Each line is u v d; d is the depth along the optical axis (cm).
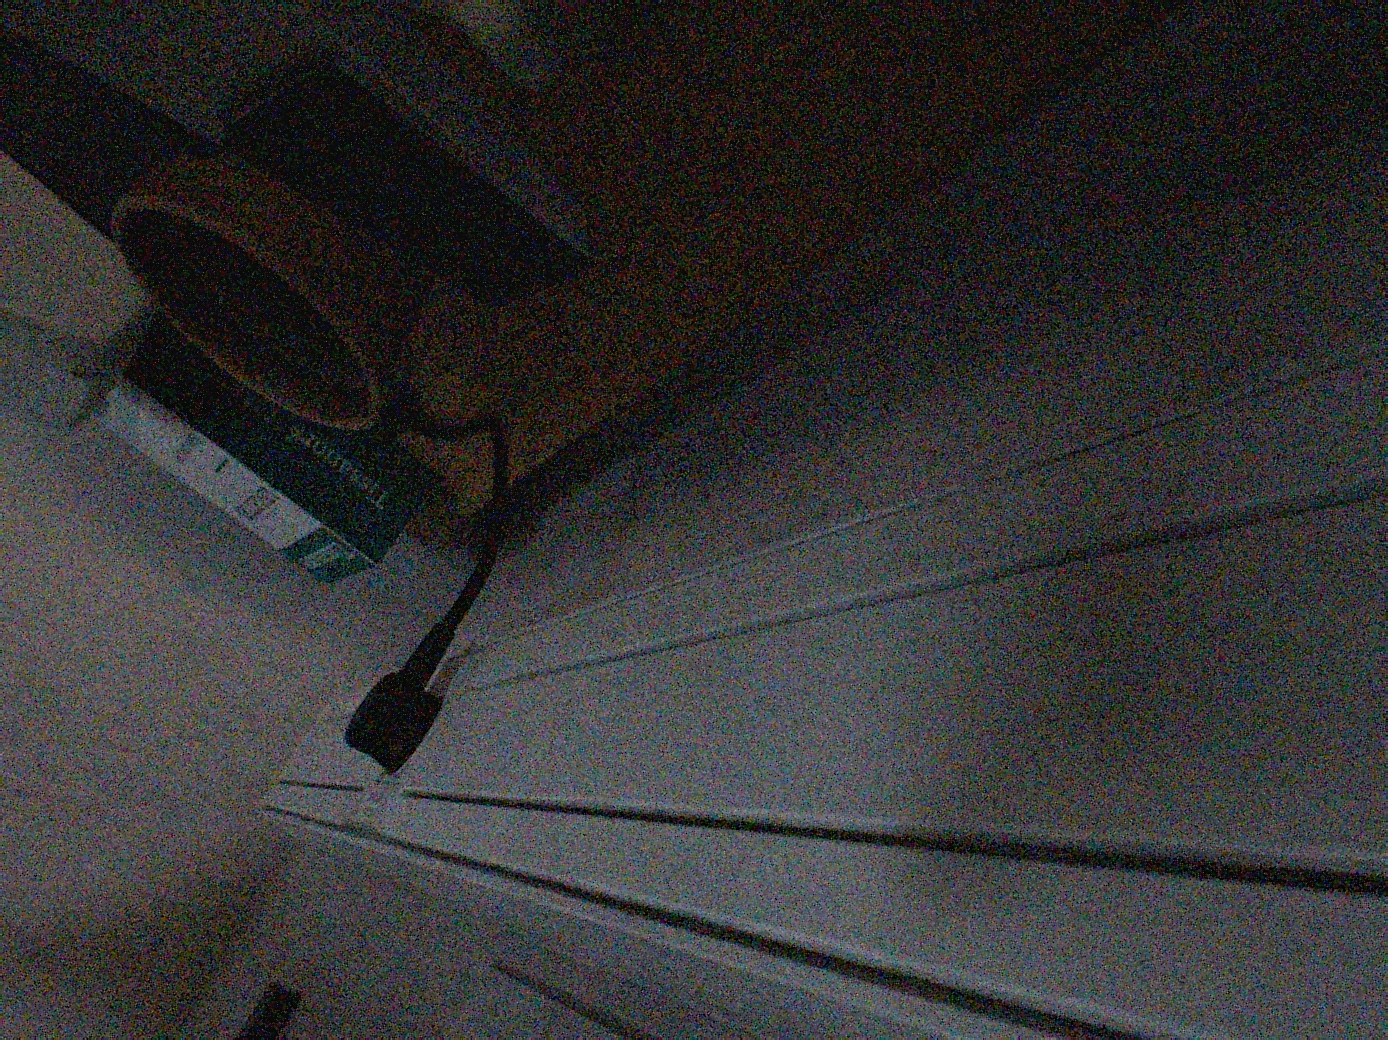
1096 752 12.1
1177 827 10.6
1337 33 28.1
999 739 13.6
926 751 14.7
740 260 36.2
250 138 7.1
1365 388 12.3
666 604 27.6
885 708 16.2
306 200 33.5
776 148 31.4
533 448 56.0
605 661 29.8
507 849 25.7
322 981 48.9
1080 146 37.9
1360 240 21.9
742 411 52.1
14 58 37.5
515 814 26.8
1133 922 10.3
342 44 6.6
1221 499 13.1
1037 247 35.3
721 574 25.7
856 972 14.2
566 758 26.4
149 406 57.6
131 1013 68.8
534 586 65.7
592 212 37.8
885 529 20.0
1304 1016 8.5
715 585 25.5
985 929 11.8
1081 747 12.3
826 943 13.9
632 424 73.1
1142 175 32.2
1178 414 15.1
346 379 41.1
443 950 38.8
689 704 22.3
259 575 78.4
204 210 31.5
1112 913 10.5
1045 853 12.4
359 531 62.0
